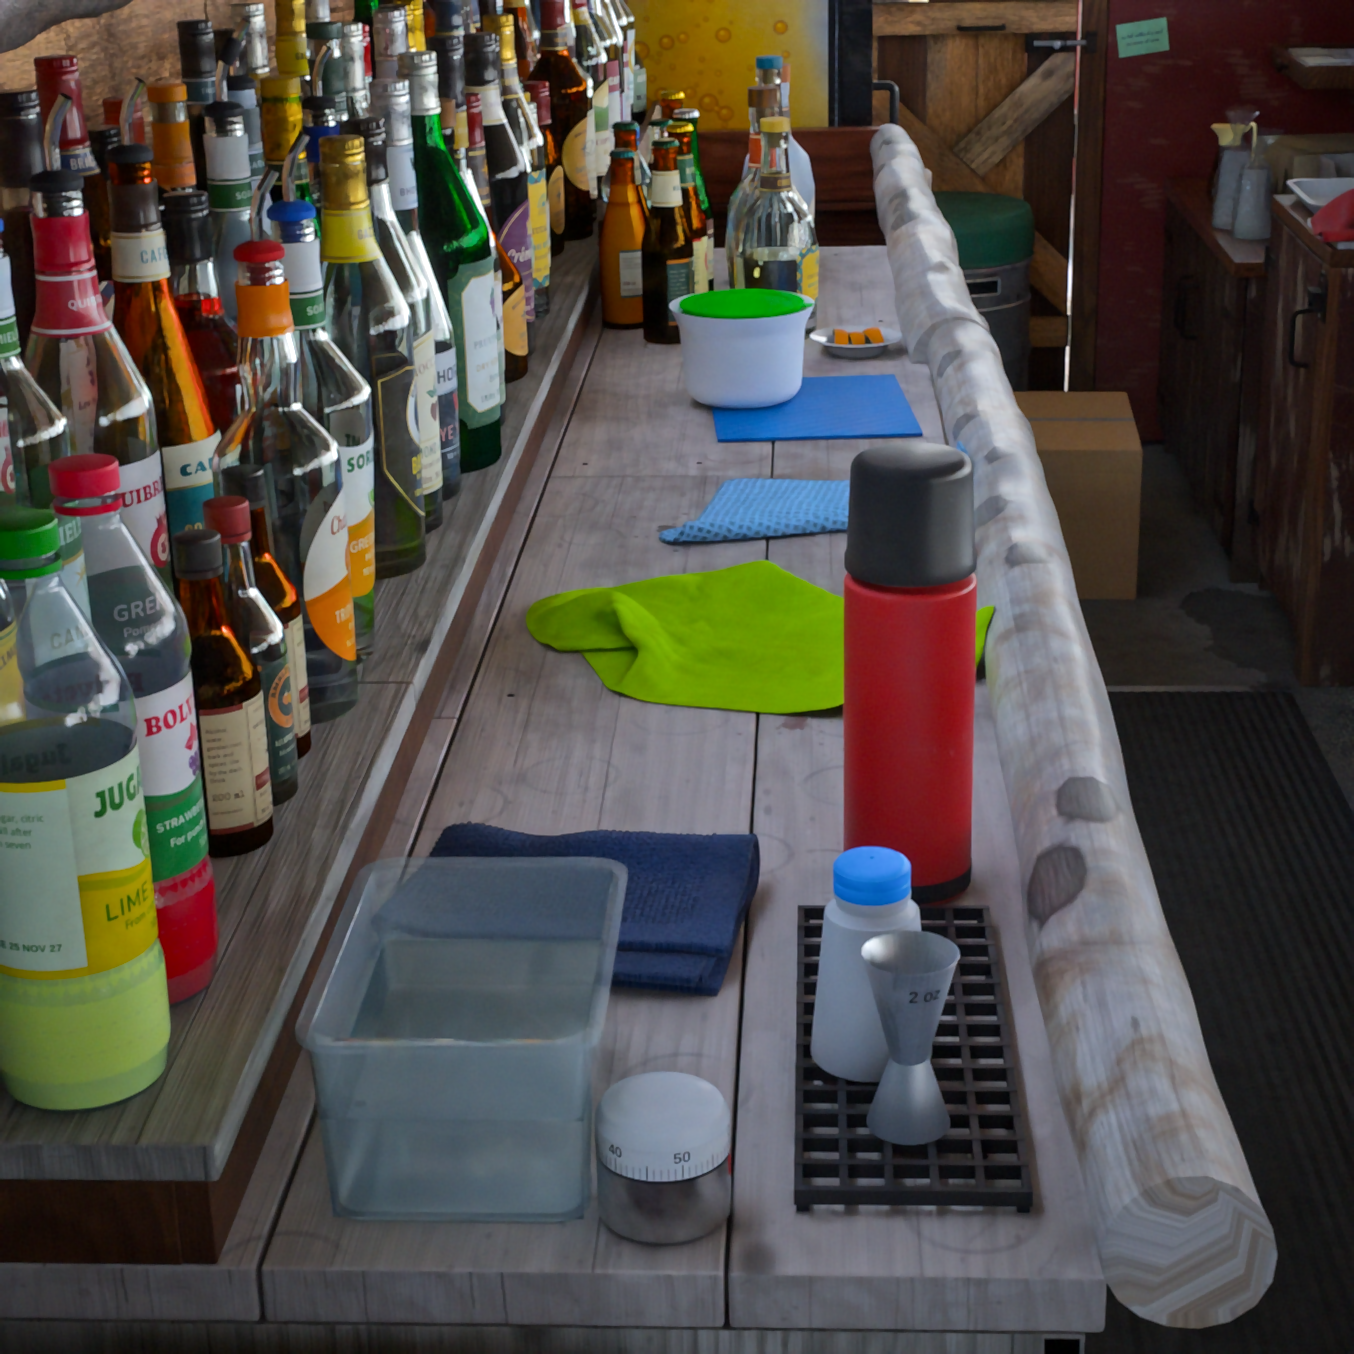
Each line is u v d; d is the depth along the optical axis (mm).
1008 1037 1259
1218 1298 1079
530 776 1629
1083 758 1493
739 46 4149
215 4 2580
